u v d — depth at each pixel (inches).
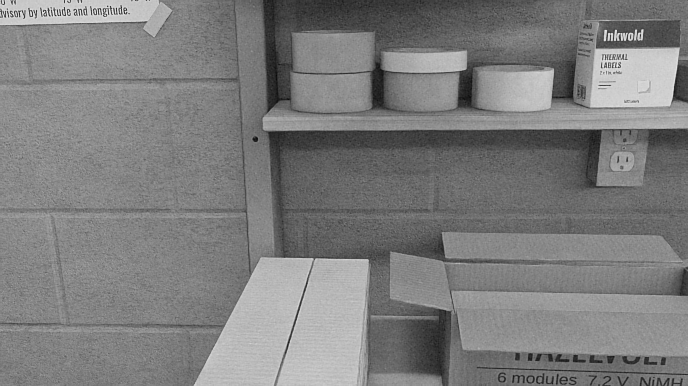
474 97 31.15
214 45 35.98
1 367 42.78
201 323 41.10
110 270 40.33
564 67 33.69
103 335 41.70
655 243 33.75
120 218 39.28
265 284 30.04
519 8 34.63
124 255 39.99
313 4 35.09
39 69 36.85
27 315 41.53
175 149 37.85
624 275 32.37
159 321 41.21
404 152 37.24
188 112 37.18
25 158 38.45
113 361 42.23
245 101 31.98
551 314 26.84
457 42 35.30
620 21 29.40
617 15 34.49
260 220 33.76
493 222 38.19
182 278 40.26
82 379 42.75
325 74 29.68
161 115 37.33
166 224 39.25
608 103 30.46
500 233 35.21
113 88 37.00
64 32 36.18
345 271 31.39
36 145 38.19
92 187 38.79
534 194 37.59
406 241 38.81
